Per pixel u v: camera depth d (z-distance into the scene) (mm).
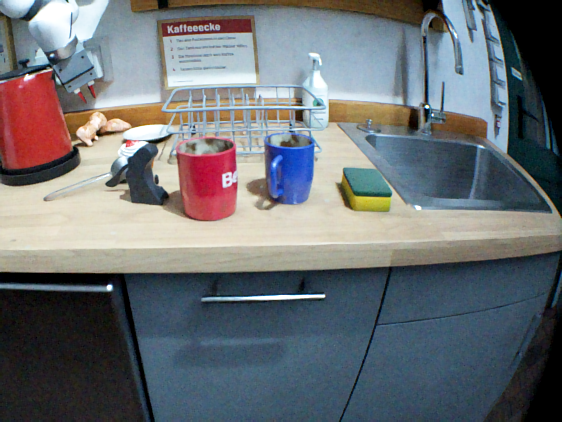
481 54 726
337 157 720
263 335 616
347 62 886
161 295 602
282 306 582
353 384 655
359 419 714
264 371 660
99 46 929
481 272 492
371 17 800
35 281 589
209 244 503
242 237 508
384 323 573
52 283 582
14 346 663
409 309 551
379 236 470
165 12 902
